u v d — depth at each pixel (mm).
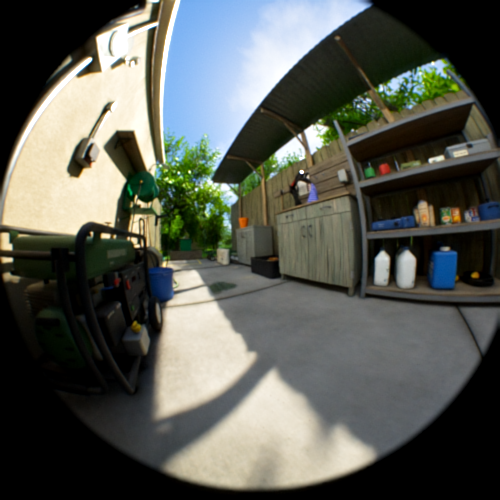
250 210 3253
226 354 414
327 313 675
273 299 994
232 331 587
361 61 385
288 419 130
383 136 602
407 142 540
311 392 208
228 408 170
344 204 873
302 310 768
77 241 115
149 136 1378
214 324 644
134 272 433
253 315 759
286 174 2141
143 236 558
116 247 332
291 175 2040
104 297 290
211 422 117
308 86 887
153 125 1346
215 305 896
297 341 478
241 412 160
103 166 551
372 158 914
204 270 2179
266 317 727
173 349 390
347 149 814
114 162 695
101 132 390
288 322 651
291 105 1215
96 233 190
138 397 115
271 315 748
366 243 760
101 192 599
